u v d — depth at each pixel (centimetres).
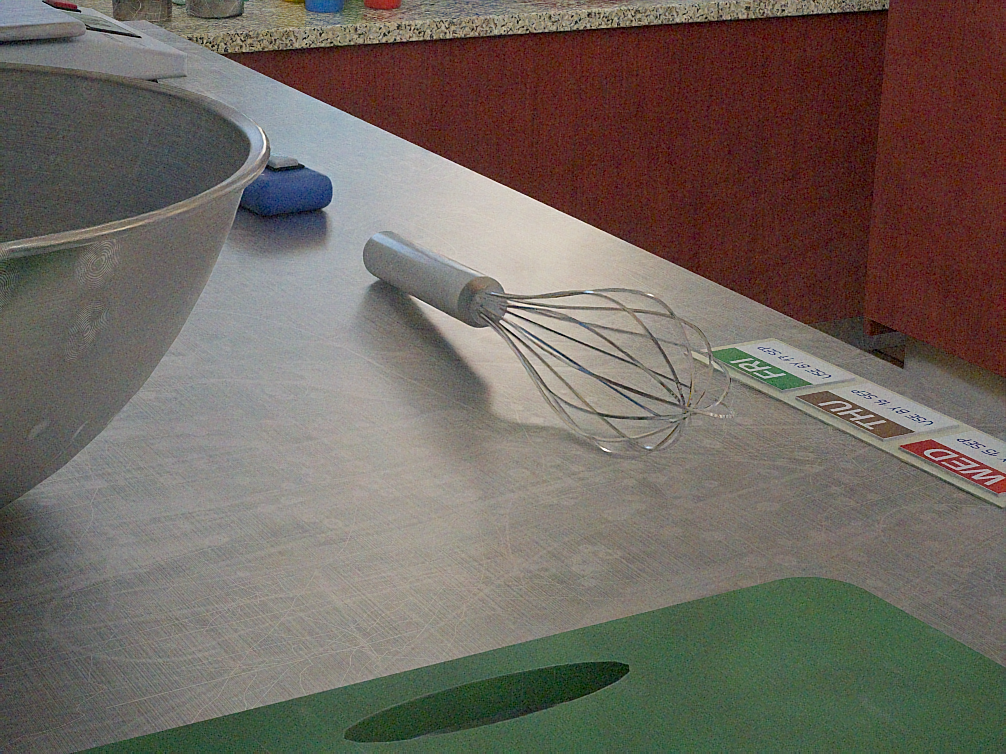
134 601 62.3
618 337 87.3
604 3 334.5
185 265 62.4
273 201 103.1
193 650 59.4
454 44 320.2
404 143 119.7
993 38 298.3
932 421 78.1
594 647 57.7
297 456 73.6
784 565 66.0
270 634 60.5
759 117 350.9
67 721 55.3
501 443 75.4
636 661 57.0
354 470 72.5
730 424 77.8
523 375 82.4
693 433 76.8
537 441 75.6
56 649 59.2
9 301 56.9
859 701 55.2
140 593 62.8
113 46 129.7
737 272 358.1
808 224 362.2
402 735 54.7
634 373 83.0
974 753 52.7
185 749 51.8
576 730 53.3
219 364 82.7
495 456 74.1
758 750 52.6
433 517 68.8
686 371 83.4
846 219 365.9
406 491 70.9
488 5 329.7
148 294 61.2
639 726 53.6
